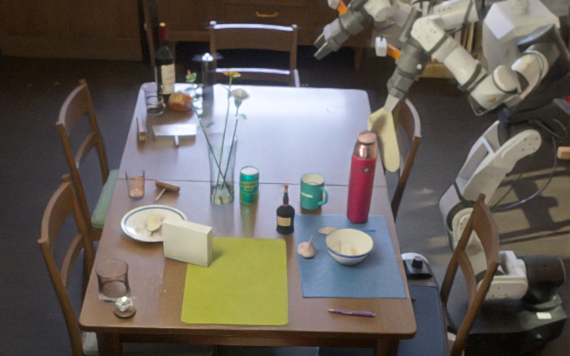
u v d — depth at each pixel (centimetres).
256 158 299.4
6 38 533.7
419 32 228.1
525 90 234.4
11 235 388.1
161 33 315.4
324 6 518.1
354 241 255.5
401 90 238.1
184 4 516.5
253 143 308.0
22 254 377.0
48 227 246.4
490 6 274.2
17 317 343.2
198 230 239.9
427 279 342.1
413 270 342.9
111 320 227.4
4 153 446.4
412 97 520.2
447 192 307.1
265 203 276.4
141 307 232.2
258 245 257.2
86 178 430.0
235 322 228.5
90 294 235.7
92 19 526.9
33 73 525.2
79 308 349.2
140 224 262.7
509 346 327.1
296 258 253.1
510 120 278.0
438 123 494.0
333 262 252.0
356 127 321.1
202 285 240.6
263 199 278.3
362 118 327.2
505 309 332.5
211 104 331.4
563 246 399.2
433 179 443.2
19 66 532.4
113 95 505.6
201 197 277.7
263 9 518.2
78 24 528.9
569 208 426.1
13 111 484.3
